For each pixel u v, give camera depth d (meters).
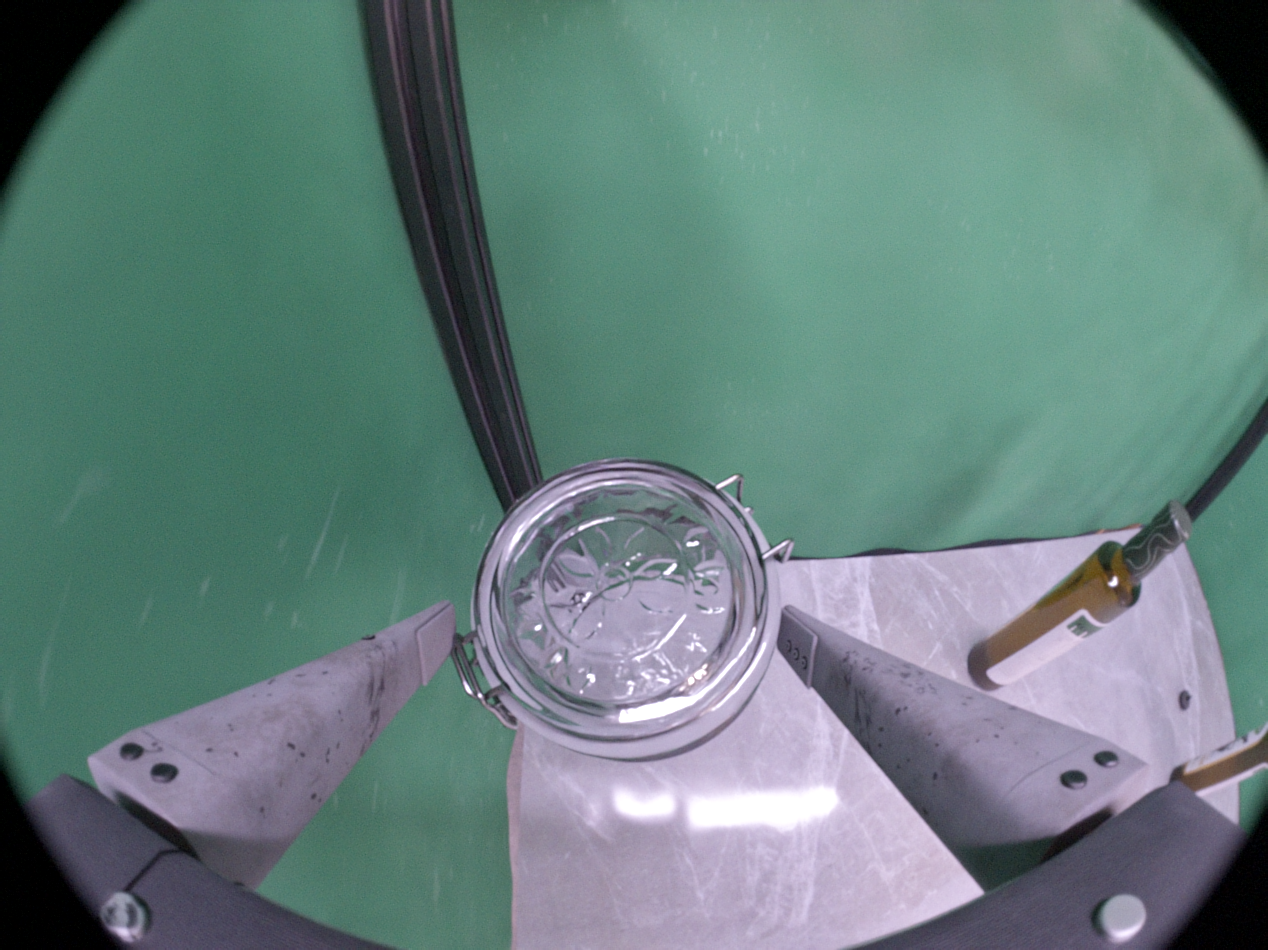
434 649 0.119
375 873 0.142
